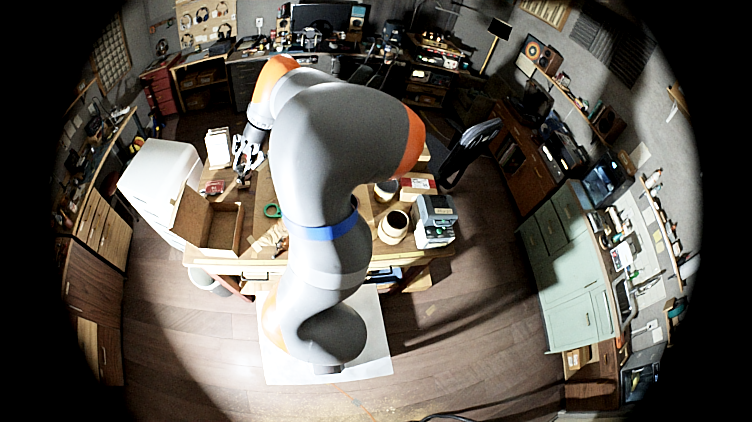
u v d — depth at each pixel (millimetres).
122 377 656
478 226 2150
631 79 875
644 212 1003
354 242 342
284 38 1847
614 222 1252
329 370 616
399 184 1064
